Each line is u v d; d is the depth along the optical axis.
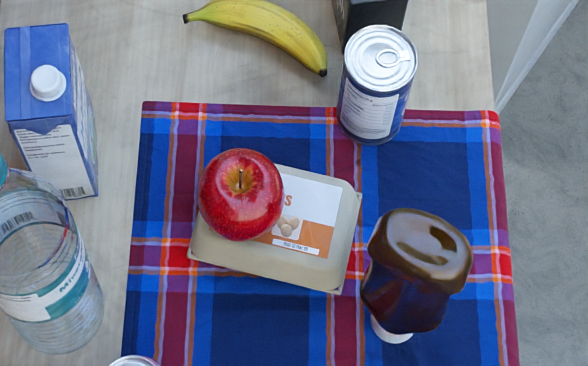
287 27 1.059
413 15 1.111
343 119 1.025
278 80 1.071
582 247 1.924
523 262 1.908
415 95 1.068
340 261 0.917
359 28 1.043
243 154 0.868
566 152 2.008
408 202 1.015
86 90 0.985
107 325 0.954
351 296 0.971
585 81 2.078
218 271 0.979
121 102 1.055
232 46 1.088
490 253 0.992
